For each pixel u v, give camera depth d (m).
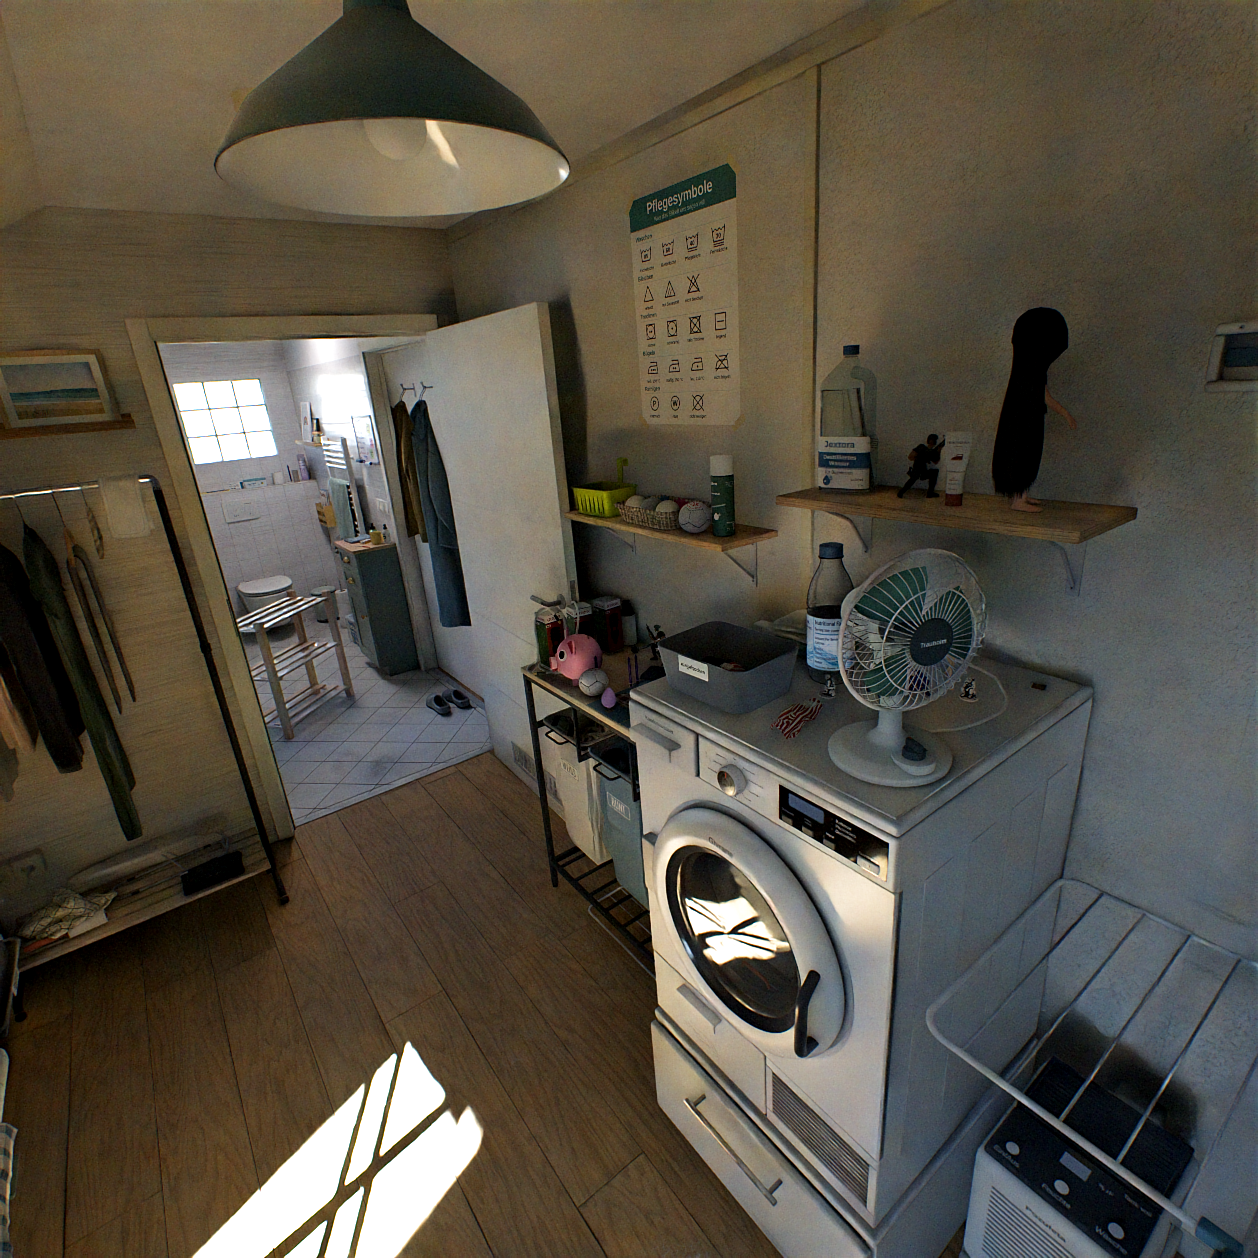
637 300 1.999
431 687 4.415
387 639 4.554
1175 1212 0.748
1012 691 1.226
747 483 1.842
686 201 1.754
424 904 2.554
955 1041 1.211
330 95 0.544
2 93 1.338
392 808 3.160
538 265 2.357
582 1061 1.922
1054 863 1.316
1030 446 1.114
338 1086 1.904
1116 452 1.151
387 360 3.985
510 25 1.259
